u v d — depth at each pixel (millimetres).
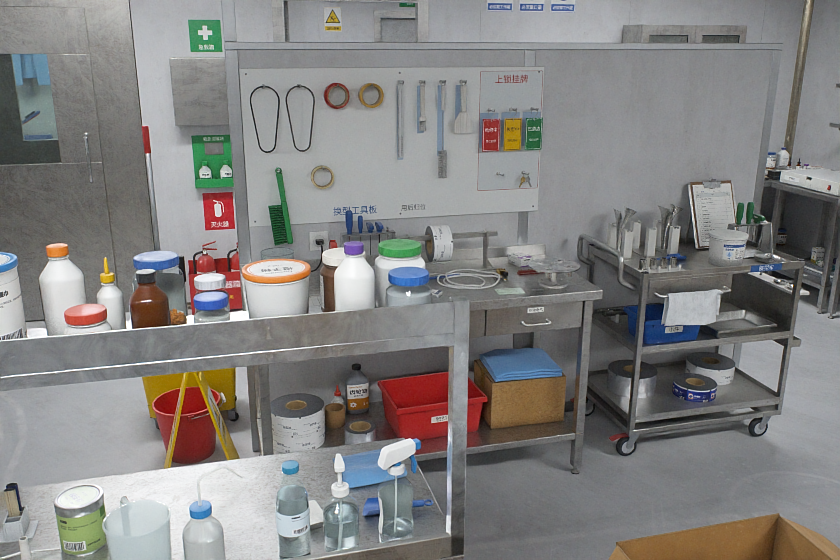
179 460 3439
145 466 3422
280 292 1383
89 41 4811
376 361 3573
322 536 1608
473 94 3316
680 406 3556
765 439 3670
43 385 1235
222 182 5176
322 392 3546
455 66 3274
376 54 3173
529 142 3414
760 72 3666
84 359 1240
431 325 1385
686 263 3445
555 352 3815
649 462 3467
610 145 3570
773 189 6460
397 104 3242
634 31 5547
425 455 3144
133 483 1797
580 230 3656
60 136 4884
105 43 4837
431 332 1389
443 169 3341
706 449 3579
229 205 5320
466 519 3050
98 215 5080
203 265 5207
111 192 5100
